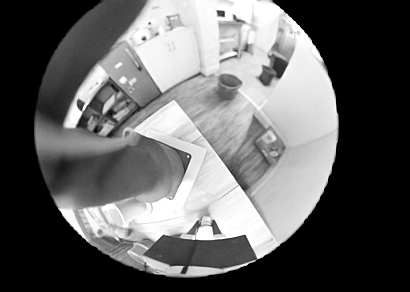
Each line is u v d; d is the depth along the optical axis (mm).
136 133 160
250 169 701
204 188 168
